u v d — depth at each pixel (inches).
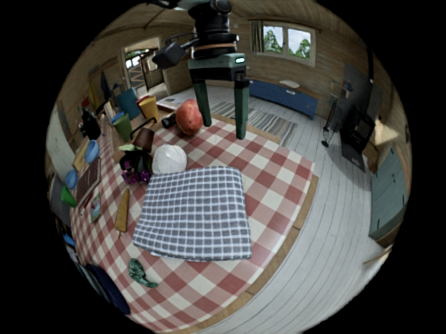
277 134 61.25
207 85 128.39
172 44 2.71
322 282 16.04
